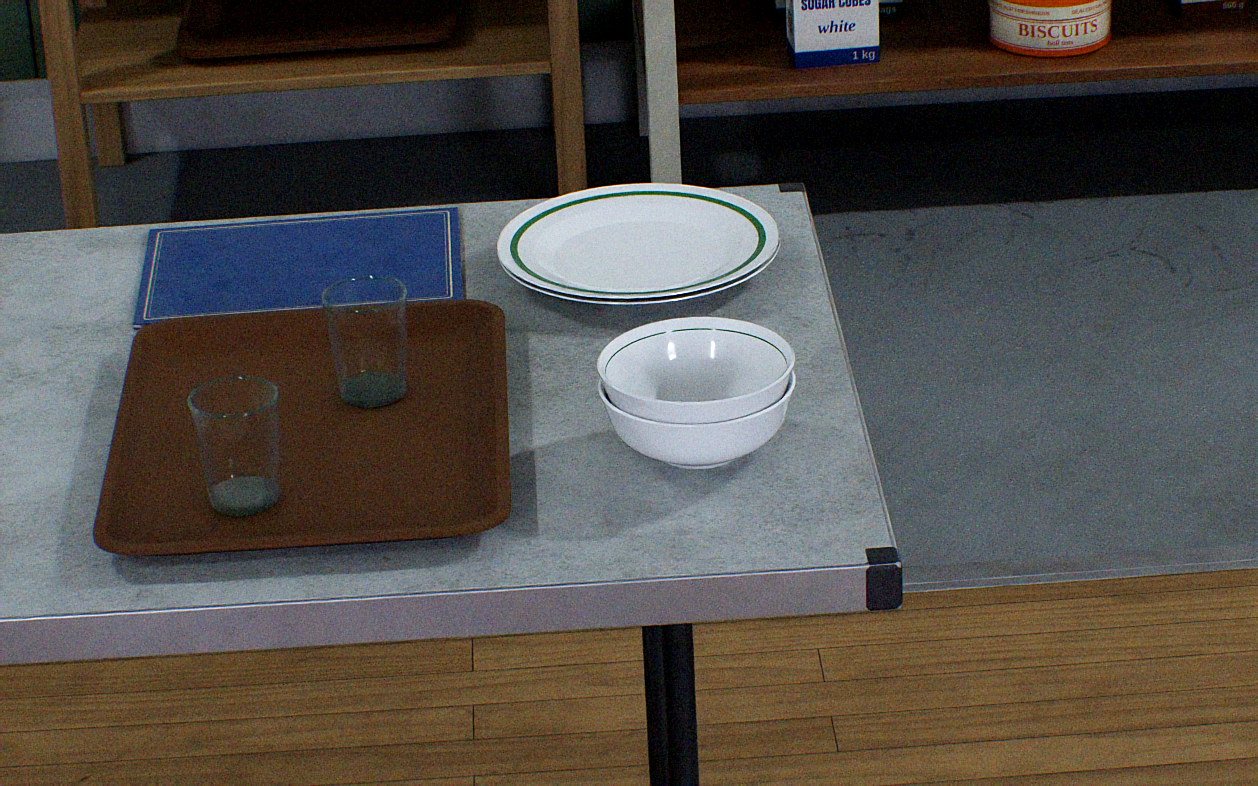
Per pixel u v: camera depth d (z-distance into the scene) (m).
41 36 5.165
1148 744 3.514
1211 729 3.535
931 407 4.283
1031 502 4.031
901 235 4.803
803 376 2.709
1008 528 3.973
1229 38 4.829
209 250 2.997
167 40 4.914
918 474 4.113
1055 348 4.429
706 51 4.868
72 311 2.899
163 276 2.948
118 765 3.570
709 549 2.447
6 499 2.572
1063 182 4.961
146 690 3.715
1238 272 4.631
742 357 2.625
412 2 4.965
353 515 2.513
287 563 2.456
